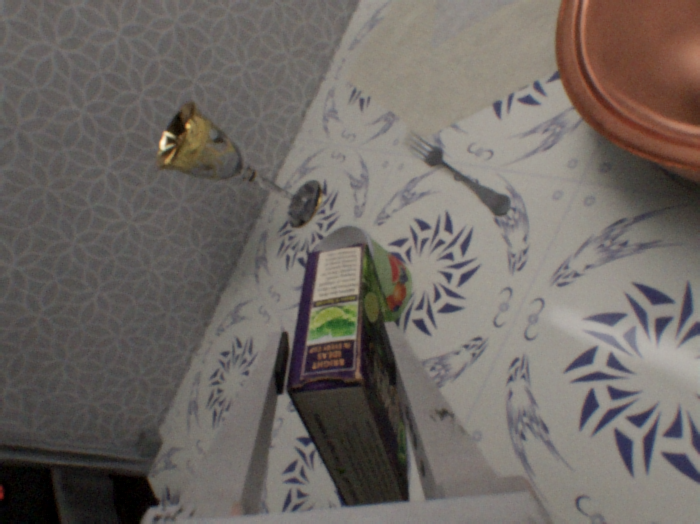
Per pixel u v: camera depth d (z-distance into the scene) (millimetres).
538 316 404
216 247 774
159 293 745
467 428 416
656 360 334
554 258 410
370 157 638
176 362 789
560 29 366
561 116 451
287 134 787
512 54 518
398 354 162
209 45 690
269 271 723
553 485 354
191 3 665
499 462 388
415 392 137
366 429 180
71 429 729
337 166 685
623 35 321
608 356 356
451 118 552
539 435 372
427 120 580
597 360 360
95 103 636
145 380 769
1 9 563
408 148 589
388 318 229
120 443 775
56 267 662
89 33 613
